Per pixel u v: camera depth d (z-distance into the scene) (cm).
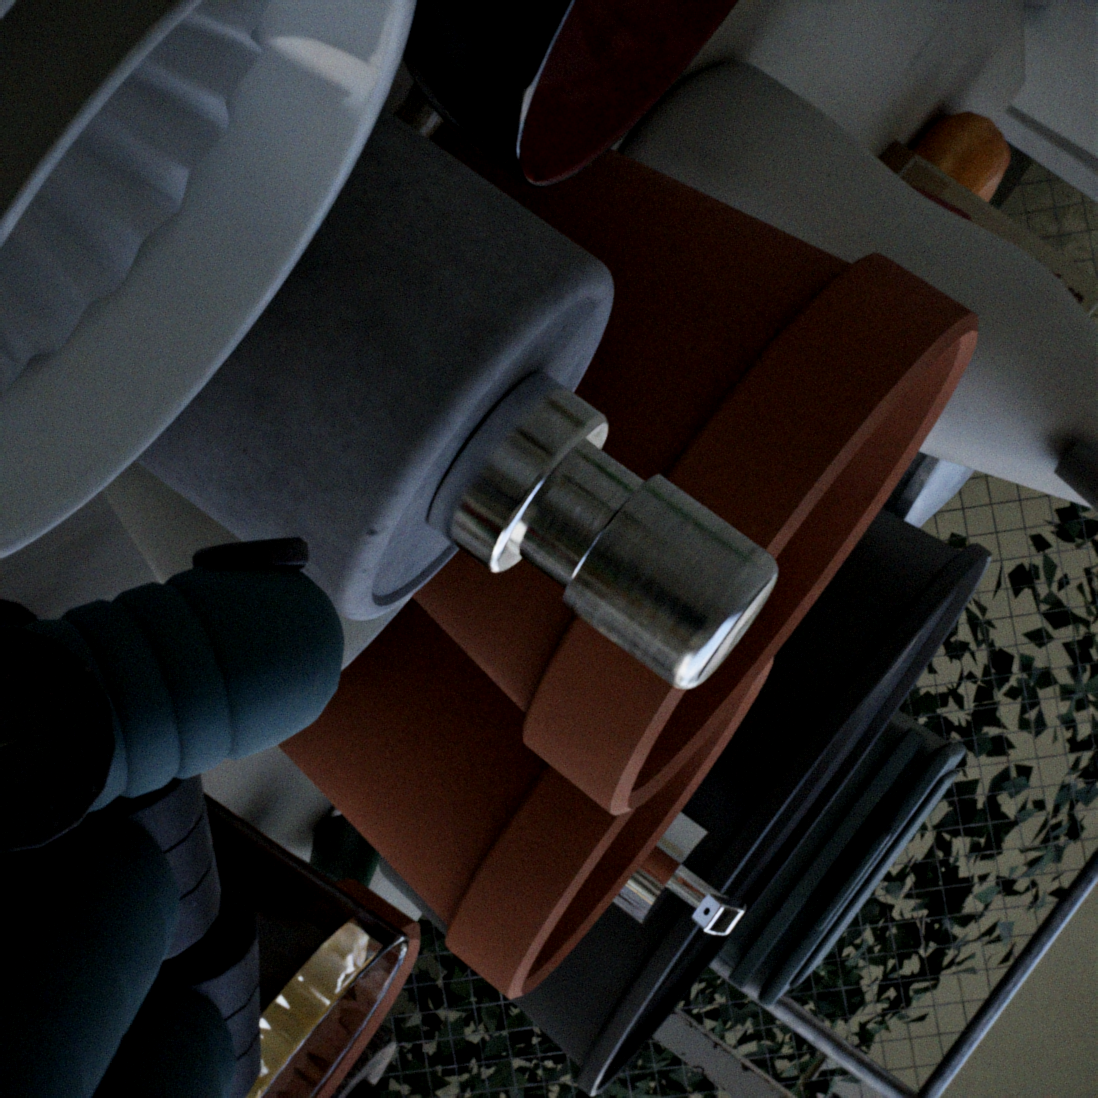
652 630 50.4
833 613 127.4
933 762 477.5
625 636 50.9
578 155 62.3
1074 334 93.4
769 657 83.0
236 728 24.3
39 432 44.8
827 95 116.0
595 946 127.6
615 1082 621.6
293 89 45.1
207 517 59.5
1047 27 155.8
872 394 70.2
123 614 24.0
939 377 79.4
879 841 473.3
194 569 24.7
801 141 94.5
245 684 24.1
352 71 44.7
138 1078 25.8
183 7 36.6
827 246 92.4
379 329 48.9
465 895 92.2
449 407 48.7
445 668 92.3
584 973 128.6
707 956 149.7
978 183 138.4
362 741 93.4
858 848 481.3
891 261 74.9
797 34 104.9
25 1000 23.6
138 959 24.8
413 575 53.7
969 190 134.5
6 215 36.1
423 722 92.3
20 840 23.2
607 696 71.3
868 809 478.7
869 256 74.3
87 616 24.0
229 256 46.1
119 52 36.2
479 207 50.6
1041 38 159.0
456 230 49.9
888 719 150.5
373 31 44.0
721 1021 612.6
